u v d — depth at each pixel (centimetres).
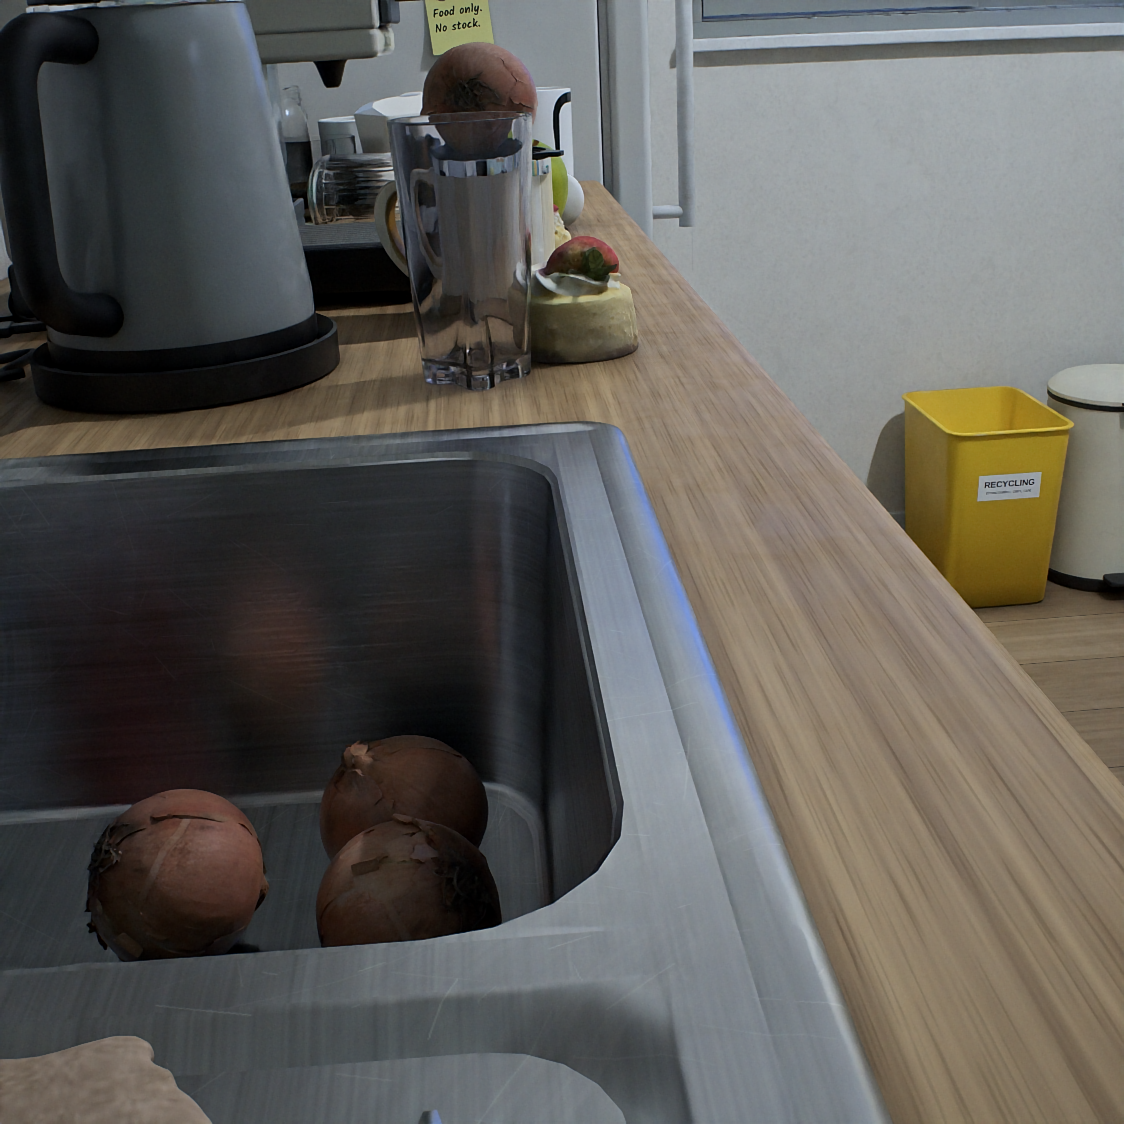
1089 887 30.6
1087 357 277.0
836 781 35.4
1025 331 274.0
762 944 28.8
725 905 30.3
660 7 246.3
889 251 266.0
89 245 72.1
